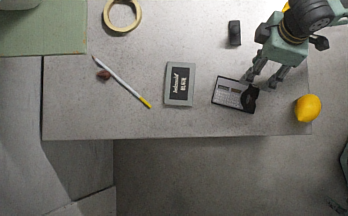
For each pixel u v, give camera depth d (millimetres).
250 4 1485
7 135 1290
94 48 1504
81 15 1044
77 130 1471
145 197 2304
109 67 1492
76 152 1825
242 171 2285
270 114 1432
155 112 1460
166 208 2289
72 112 1481
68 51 1035
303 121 1377
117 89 1480
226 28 1480
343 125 2278
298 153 2277
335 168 2253
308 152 2274
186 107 1455
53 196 1586
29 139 1423
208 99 1453
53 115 1484
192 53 1477
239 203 2266
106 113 1472
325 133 2280
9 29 1053
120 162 2338
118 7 1517
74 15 1045
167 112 1457
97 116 1473
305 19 1112
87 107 1479
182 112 1454
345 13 1145
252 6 1483
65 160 1707
